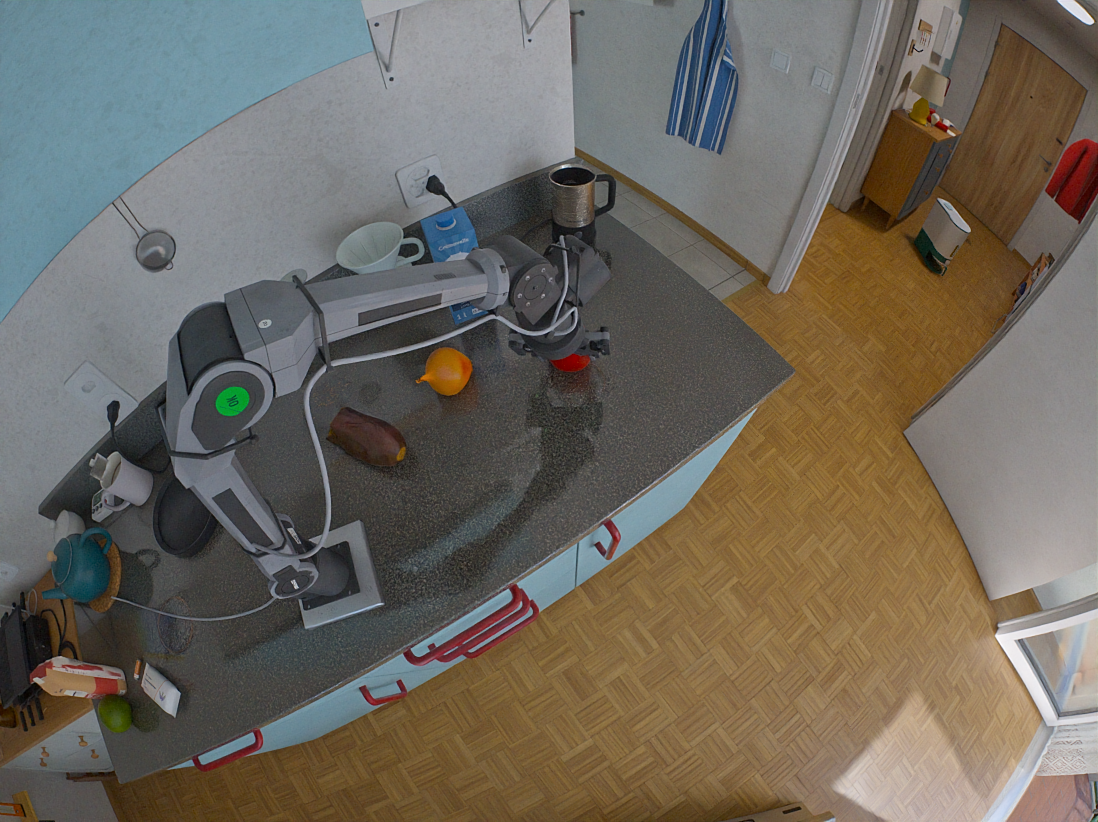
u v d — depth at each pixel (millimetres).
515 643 1330
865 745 1002
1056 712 664
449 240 605
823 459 1535
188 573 570
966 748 855
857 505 1431
